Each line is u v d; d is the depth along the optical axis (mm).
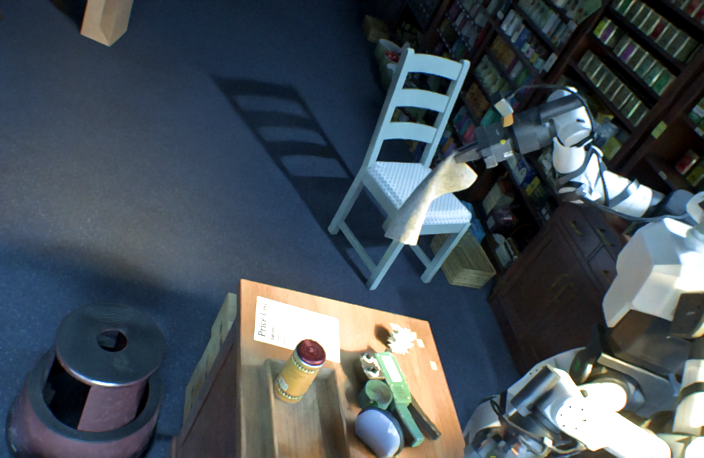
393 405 1427
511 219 3849
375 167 3047
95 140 3073
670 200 1554
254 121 3882
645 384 1548
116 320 1784
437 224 2971
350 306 1667
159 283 2548
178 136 3405
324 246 3213
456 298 3363
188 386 2189
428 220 2916
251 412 1284
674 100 2821
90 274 2432
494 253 3773
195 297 2574
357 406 1416
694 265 1332
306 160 3792
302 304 1593
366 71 5352
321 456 1268
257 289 1565
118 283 2458
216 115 3743
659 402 1565
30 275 2310
